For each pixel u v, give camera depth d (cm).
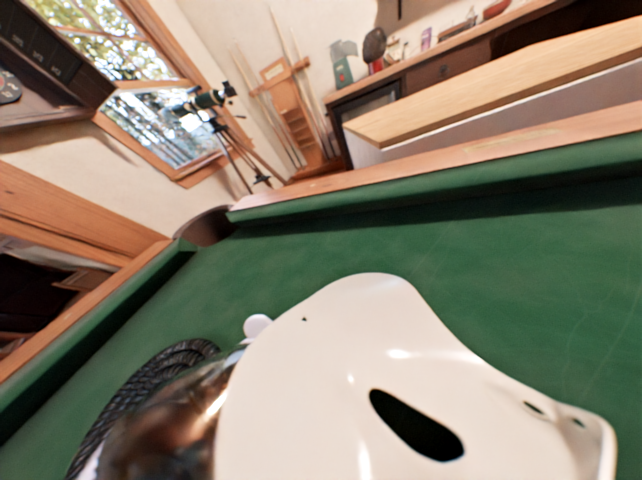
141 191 103.1
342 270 18.1
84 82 71.1
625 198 13.5
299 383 8.5
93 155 87.4
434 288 13.5
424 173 19.2
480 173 16.2
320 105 173.2
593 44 39.0
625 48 31.1
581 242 12.3
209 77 150.7
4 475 14.5
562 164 13.7
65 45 61.5
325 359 9.8
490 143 18.6
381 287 14.0
